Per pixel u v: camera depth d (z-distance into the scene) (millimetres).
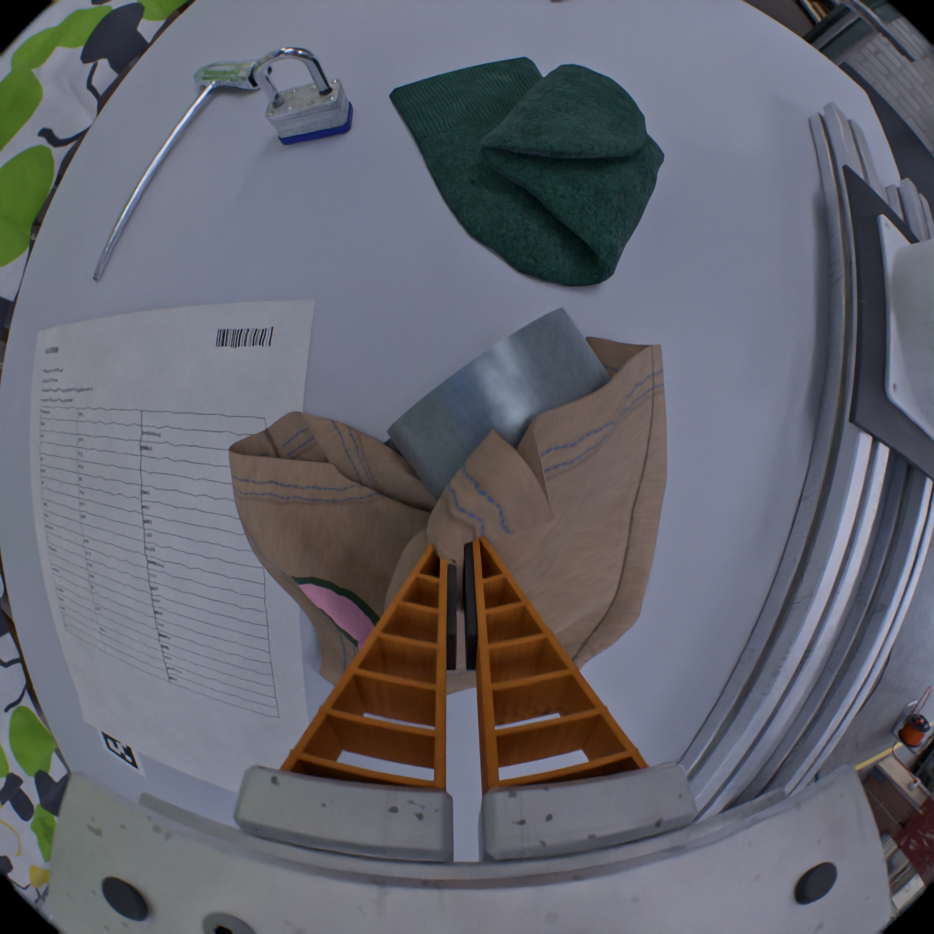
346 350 196
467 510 100
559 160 158
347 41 170
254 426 199
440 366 197
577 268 183
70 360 192
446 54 174
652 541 196
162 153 169
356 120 180
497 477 100
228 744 224
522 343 122
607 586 198
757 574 212
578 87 145
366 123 180
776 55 161
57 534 206
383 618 80
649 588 211
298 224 188
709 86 173
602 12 165
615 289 193
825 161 168
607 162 158
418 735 57
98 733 230
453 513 100
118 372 194
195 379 196
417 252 191
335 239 189
